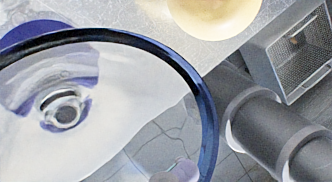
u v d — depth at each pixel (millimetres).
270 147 558
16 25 290
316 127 540
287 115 579
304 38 1562
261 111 604
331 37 1408
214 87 699
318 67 1438
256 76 1466
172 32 356
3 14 282
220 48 389
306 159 512
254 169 1921
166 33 353
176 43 362
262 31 1311
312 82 1414
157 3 337
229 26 281
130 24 333
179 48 366
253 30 400
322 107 1395
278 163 539
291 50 1559
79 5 306
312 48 1556
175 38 360
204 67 390
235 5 272
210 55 387
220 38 299
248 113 618
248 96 637
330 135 551
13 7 284
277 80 1314
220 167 1796
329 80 1477
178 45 364
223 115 649
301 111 1431
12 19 287
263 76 1402
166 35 354
